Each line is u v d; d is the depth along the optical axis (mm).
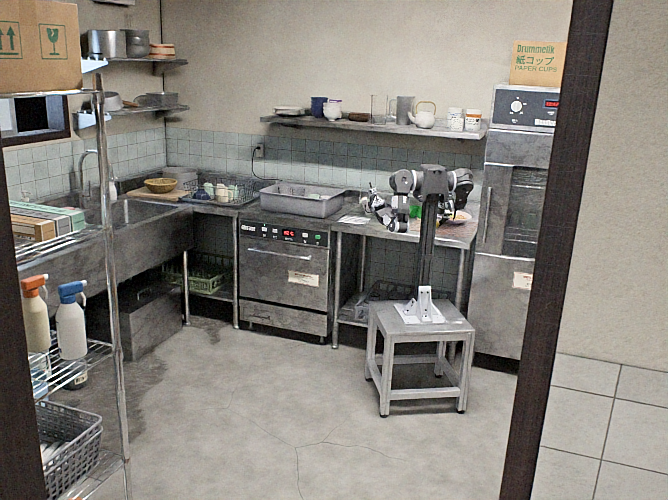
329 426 2993
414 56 3702
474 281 3436
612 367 822
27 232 1506
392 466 2720
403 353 3767
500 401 3280
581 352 834
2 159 1242
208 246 4584
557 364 846
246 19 3997
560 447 879
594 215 780
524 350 857
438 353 3438
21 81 1355
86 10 3549
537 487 909
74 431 1873
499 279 3385
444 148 3795
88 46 3500
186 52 4209
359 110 3910
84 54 3585
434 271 4035
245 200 3910
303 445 2839
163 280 4107
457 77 3652
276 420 3022
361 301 3782
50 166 3460
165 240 3583
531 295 833
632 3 702
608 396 834
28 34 1353
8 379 1337
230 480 2584
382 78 3804
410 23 3657
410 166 3895
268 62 4028
